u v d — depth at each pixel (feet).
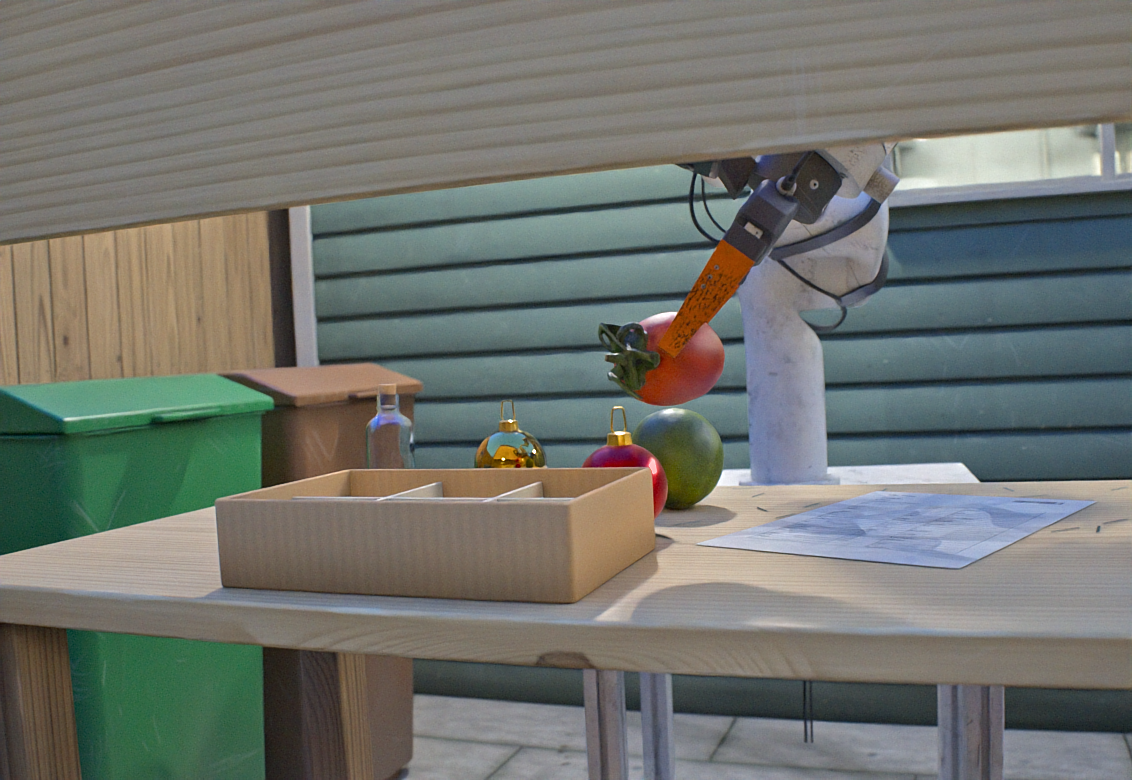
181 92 1.756
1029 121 1.309
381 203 9.700
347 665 3.305
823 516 2.407
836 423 8.392
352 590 1.861
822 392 4.377
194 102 1.747
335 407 6.932
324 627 1.783
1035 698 7.951
